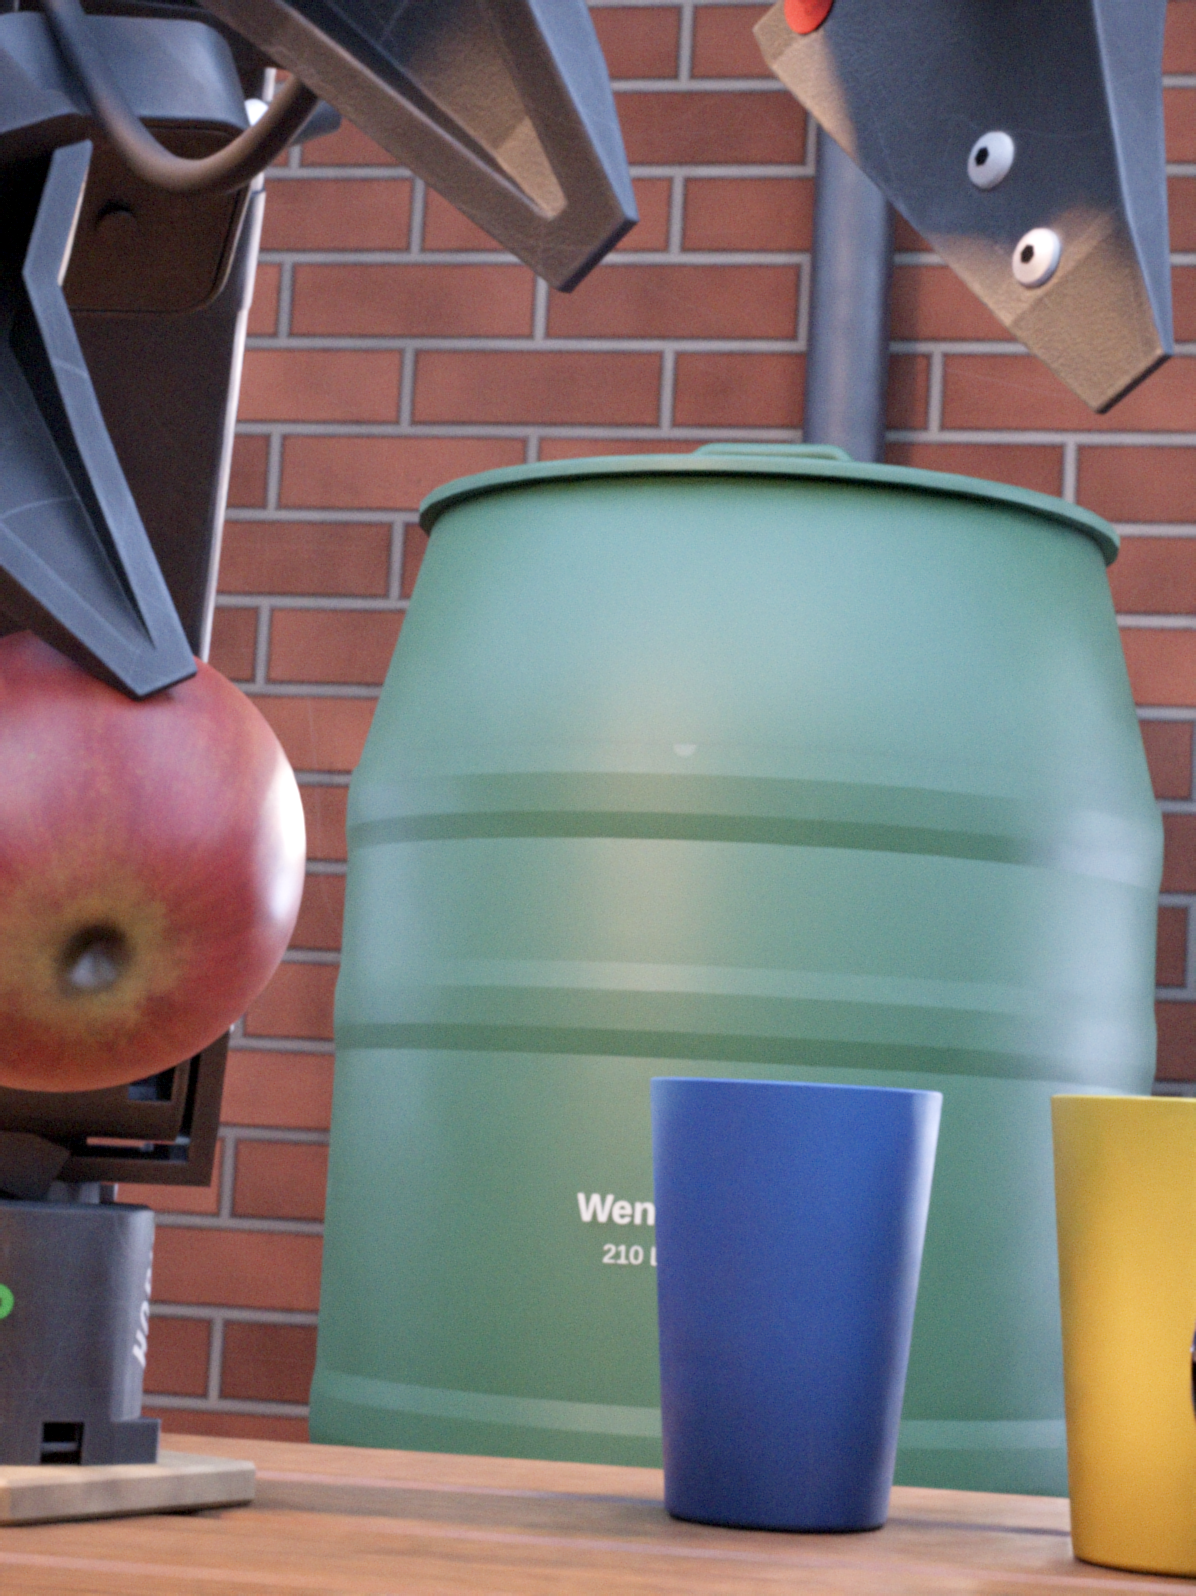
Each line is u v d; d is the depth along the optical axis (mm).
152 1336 2758
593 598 2059
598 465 2078
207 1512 759
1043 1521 835
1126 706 2178
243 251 670
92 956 448
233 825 452
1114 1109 741
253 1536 717
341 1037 2178
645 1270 1968
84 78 531
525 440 2787
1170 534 2678
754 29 384
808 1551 744
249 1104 2765
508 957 2029
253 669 2808
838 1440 780
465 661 2106
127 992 448
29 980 443
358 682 2790
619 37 2812
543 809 2025
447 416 2802
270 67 649
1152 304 327
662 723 2012
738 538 2046
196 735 455
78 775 444
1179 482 2681
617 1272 1973
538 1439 1976
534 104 281
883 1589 685
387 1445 2046
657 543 2056
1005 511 2107
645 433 2768
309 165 2851
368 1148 2107
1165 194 336
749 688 2011
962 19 356
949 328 2731
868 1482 786
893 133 362
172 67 551
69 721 448
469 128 290
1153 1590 718
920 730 2019
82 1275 746
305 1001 2766
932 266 2739
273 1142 2758
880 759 2003
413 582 2791
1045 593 2113
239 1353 2742
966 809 2017
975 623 2062
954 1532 799
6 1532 701
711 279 2773
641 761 2005
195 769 451
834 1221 780
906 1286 794
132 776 445
